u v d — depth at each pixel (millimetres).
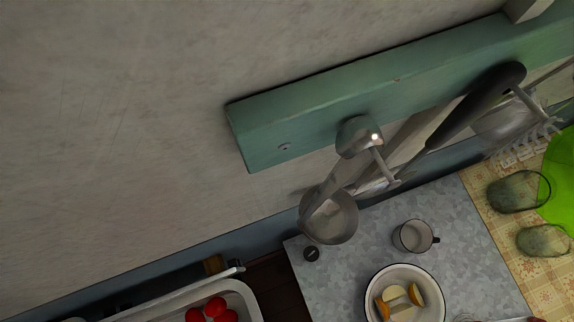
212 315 952
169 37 113
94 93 125
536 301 902
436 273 916
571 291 911
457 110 246
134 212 273
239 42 130
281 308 1649
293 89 169
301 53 153
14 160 144
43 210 202
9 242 229
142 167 200
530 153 1013
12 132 127
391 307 888
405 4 148
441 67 178
